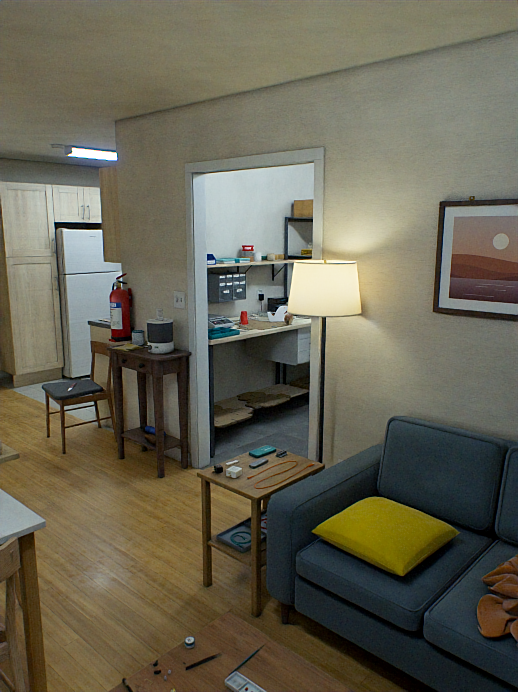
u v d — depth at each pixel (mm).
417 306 2741
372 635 2085
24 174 6461
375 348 2936
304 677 1628
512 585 1871
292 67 2786
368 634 2098
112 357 4104
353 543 2164
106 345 4650
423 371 2770
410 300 2761
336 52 2551
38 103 3584
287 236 5529
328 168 2969
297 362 4878
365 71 2746
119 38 2371
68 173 6842
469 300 2556
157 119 3836
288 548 2301
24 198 5910
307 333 4922
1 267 5948
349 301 2699
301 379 5934
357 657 2279
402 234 2739
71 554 3000
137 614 2532
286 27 2239
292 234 5646
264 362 5604
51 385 4563
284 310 4923
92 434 4770
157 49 2514
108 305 6649
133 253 4244
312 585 2263
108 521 3342
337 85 2861
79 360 6471
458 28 2246
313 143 3010
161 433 3873
